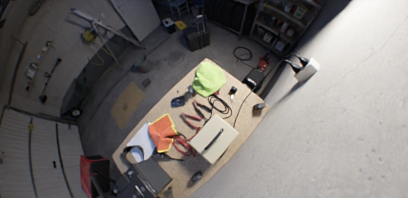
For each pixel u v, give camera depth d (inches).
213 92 22.22
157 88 62.51
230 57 65.62
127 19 56.43
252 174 8.84
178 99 22.48
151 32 85.34
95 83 73.07
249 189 7.19
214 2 55.86
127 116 58.17
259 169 8.58
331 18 9.15
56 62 25.87
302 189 3.25
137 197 10.55
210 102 22.24
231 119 20.78
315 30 18.95
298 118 8.70
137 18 63.43
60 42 23.46
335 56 6.23
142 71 64.15
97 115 61.13
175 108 22.43
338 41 6.00
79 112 60.46
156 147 18.28
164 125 21.34
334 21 7.67
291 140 7.54
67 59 35.86
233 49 67.86
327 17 11.62
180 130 20.87
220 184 12.42
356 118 2.23
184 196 16.45
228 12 54.03
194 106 22.24
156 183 13.35
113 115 59.41
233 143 19.29
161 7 108.37
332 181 1.97
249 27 68.36
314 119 6.20
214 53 67.65
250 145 15.59
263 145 11.83
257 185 6.85
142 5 58.29
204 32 55.60
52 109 34.60
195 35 56.50
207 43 67.22
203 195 12.95
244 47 67.55
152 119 22.06
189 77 24.60
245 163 12.11
